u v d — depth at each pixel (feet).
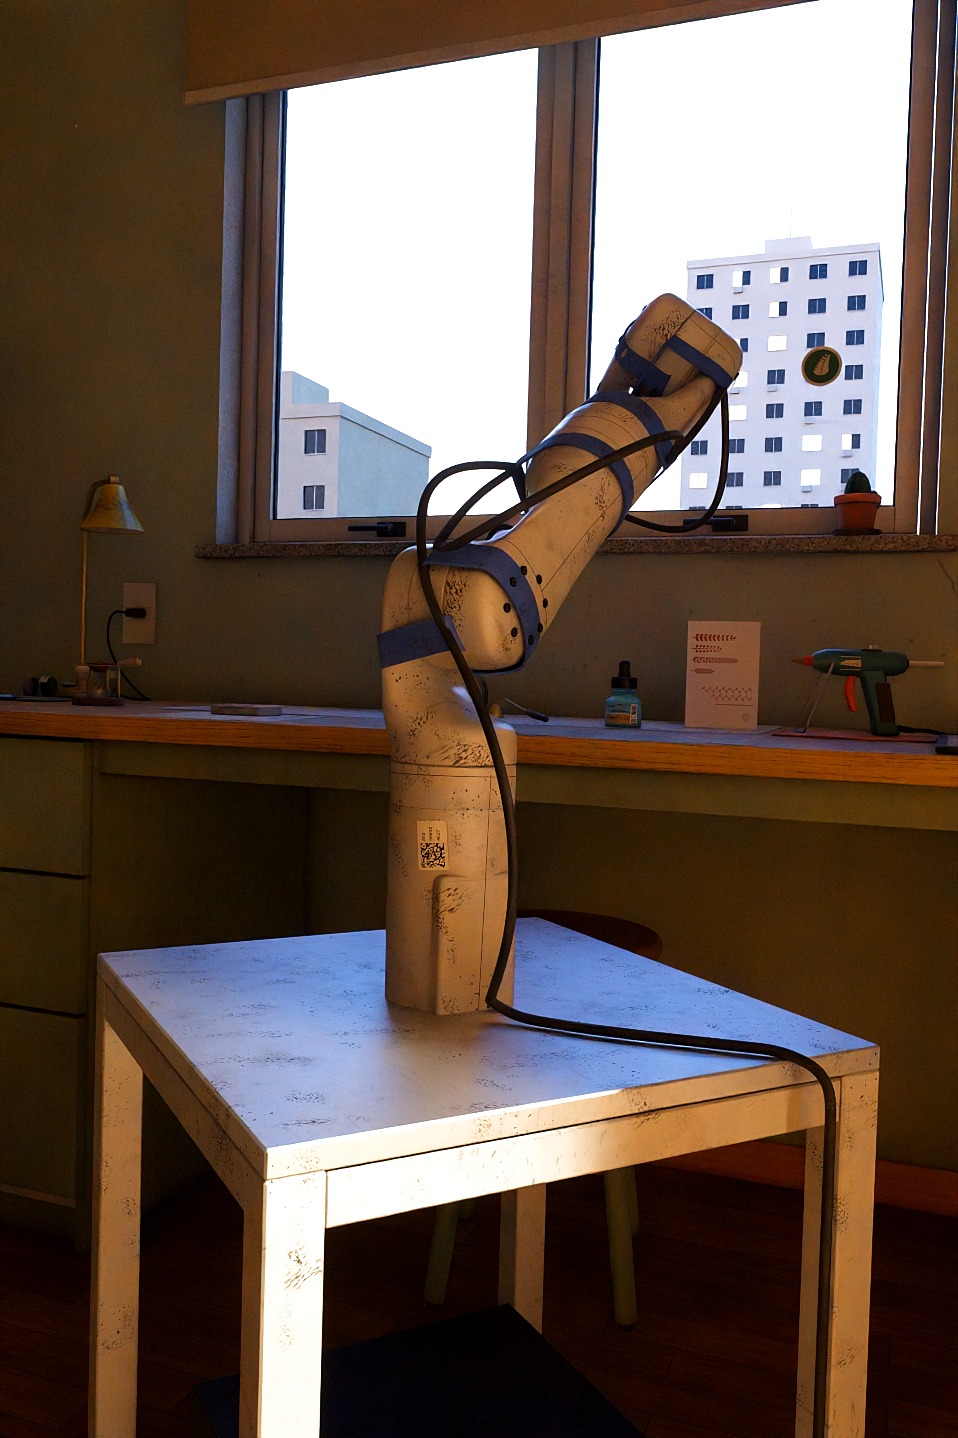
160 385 7.619
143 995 2.759
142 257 7.651
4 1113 5.415
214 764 5.102
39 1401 4.283
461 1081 2.239
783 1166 6.274
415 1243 5.551
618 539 6.472
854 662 5.062
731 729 5.444
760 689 6.311
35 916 5.332
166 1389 4.376
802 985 6.261
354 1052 2.391
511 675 6.807
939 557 5.985
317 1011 2.670
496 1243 5.574
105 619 7.804
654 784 4.423
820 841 6.216
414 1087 2.199
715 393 3.449
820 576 6.192
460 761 2.678
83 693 6.739
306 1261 1.933
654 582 6.503
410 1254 5.445
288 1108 2.075
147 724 5.037
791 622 6.248
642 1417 4.292
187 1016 2.603
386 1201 2.003
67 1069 5.284
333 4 6.881
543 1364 3.194
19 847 5.357
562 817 6.714
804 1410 2.581
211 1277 5.188
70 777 5.249
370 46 6.802
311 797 7.283
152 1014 2.611
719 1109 2.341
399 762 2.757
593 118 6.881
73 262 7.844
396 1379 3.107
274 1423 1.918
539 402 7.026
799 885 6.258
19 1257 5.314
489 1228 5.723
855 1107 2.510
